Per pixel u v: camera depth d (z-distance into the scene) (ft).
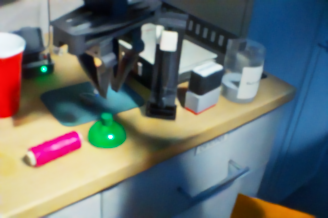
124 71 1.613
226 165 2.360
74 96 2.053
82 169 1.595
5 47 1.827
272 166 4.435
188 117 2.014
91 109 1.965
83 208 1.662
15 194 1.428
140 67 2.411
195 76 1.940
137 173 1.738
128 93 2.137
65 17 1.361
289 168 4.872
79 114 1.916
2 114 1.804
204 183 2.283
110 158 1.674
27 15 2.661
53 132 1.784
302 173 5.355
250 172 2.656
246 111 2.132
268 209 1.847
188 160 2.041
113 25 1.357
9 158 1.592
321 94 4.429
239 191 2.688
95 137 1.716
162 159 1.809
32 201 1.410
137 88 2.213
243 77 2.081
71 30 1.284
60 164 1.604
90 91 2.114
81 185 1.528
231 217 1.782
